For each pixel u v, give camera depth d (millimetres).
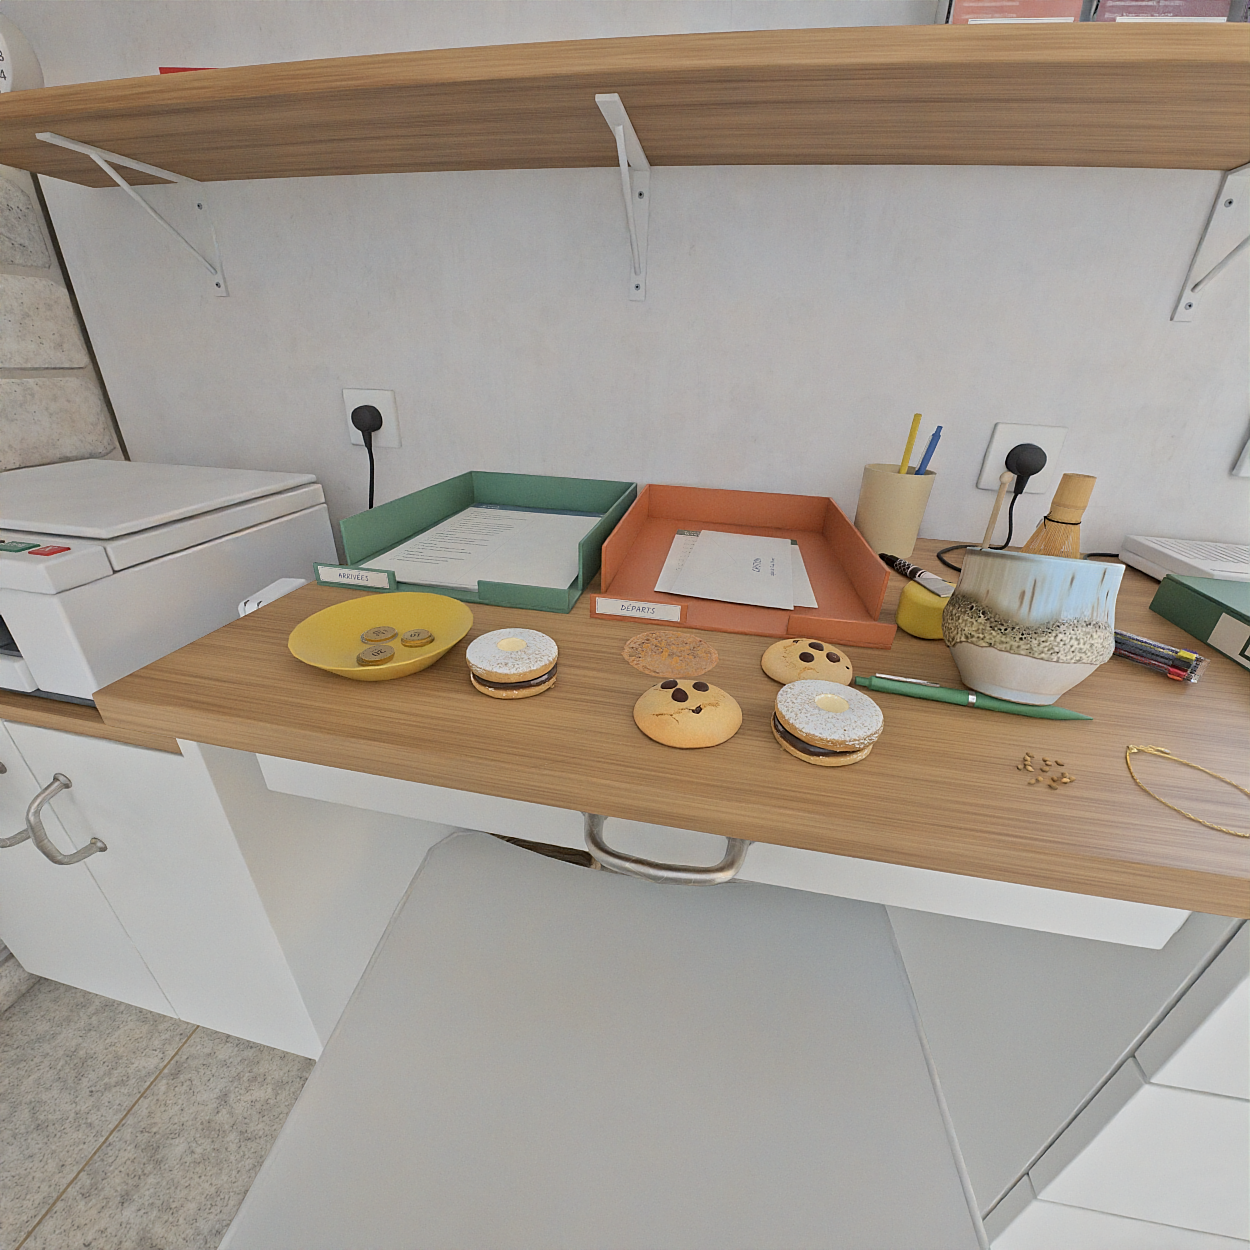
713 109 465
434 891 516
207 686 338
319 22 608
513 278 688
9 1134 673
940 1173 343
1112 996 377
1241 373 587
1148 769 297
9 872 674
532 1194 345
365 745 297
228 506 640
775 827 267
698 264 644
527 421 763
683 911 532
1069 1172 400
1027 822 259
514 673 328
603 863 314
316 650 363
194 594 591
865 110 452
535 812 365
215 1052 775
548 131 524
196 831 544
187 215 728
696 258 642
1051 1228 440
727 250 632
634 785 274
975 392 646
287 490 724
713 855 351
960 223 581
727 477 744
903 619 443
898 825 255
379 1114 368
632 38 400
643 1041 429
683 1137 375
